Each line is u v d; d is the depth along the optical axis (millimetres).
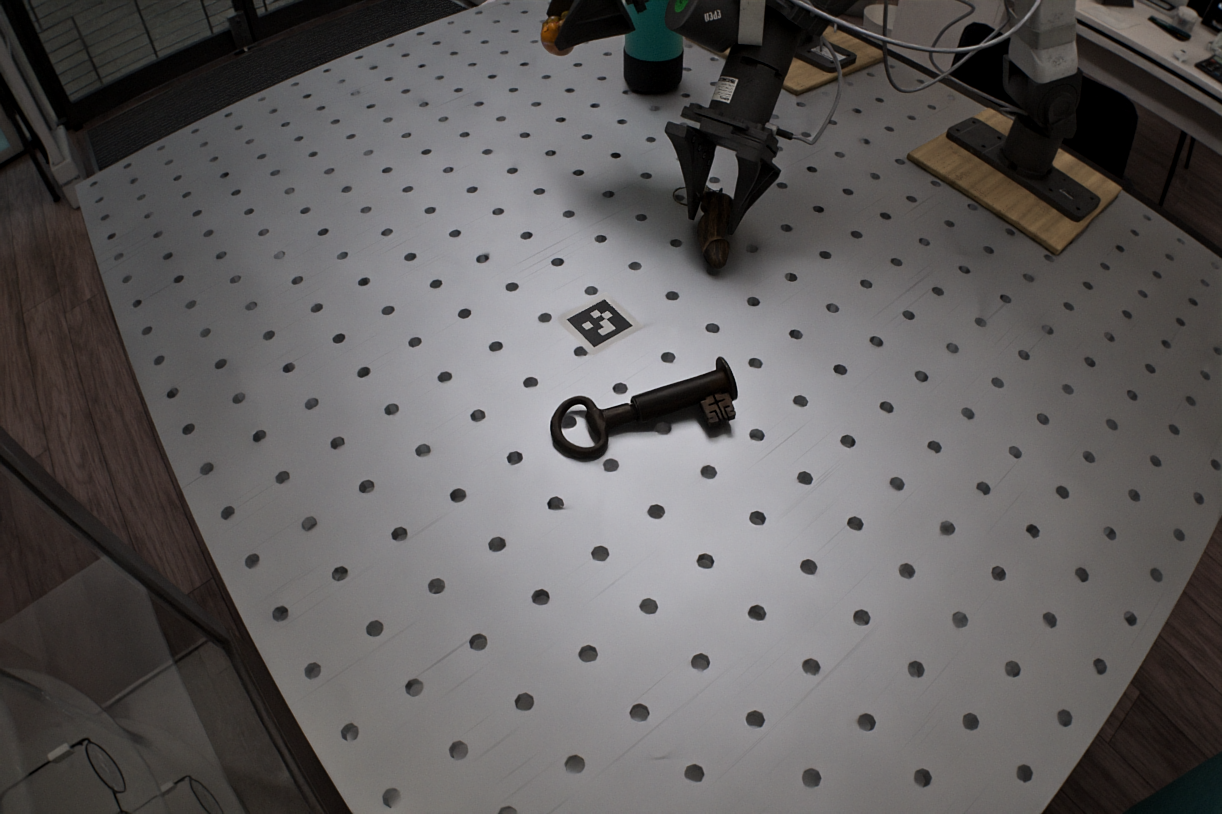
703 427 571
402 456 555
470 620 477
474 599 486
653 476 545
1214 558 1441
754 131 589
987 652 457
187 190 780
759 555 506
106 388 1761
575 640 470
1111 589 480
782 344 623
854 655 460
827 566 500
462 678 453
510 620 478
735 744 428
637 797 409
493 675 455
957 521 519
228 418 577
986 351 620
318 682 448
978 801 397
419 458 554
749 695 446
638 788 412
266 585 488
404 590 489
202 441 563
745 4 550
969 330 635
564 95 874
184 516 1531
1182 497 525
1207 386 598
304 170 790
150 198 776
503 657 462
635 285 665
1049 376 603
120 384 1768
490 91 885
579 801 407
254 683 845
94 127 2644
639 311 646
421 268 682
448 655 462
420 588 490
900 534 514
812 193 753
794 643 467
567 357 614
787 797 407
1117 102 1095
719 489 538
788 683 450
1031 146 728
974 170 777
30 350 1855
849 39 974
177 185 788
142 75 2720
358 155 804
